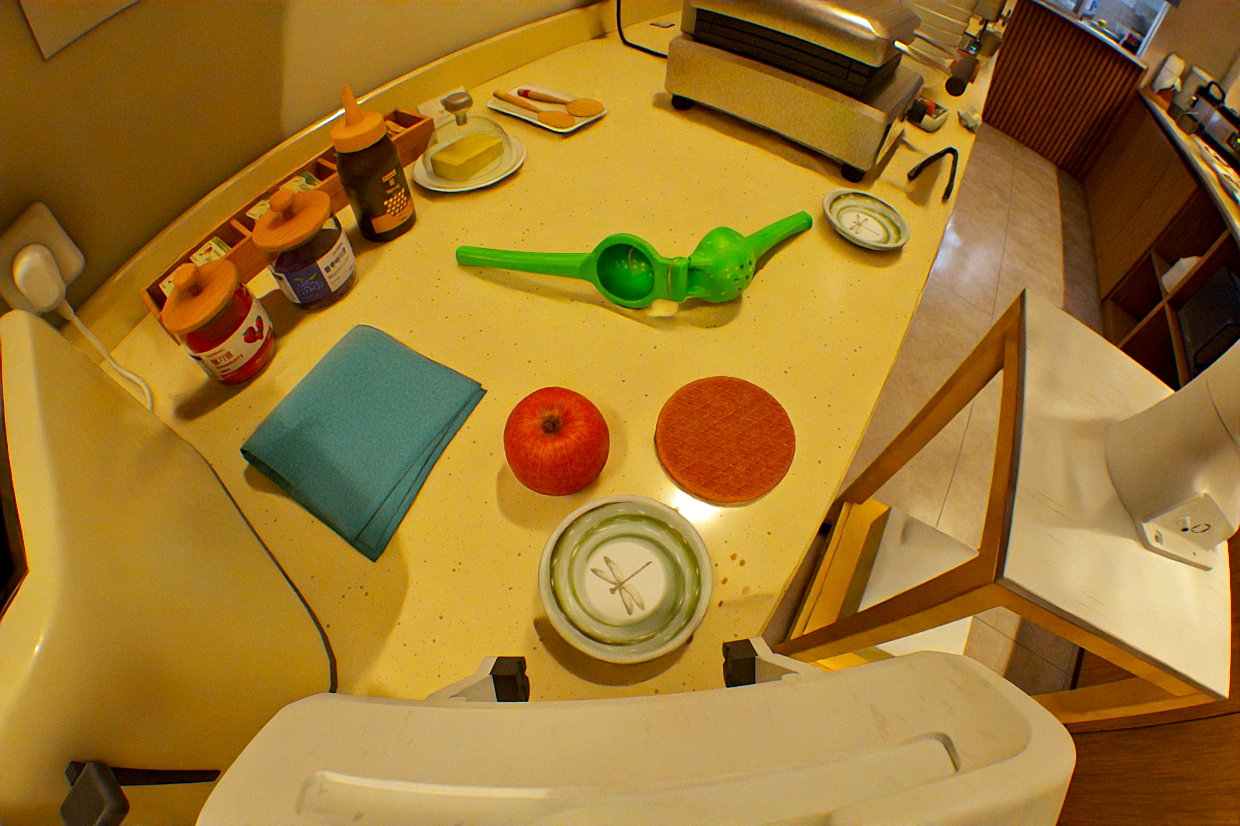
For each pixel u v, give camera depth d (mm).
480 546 295
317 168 445
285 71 370
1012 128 2797
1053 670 1081
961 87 407
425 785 86
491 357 364
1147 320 1466
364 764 89
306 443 297
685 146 536
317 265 337
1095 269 2106
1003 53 2443
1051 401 451
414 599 274
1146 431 377
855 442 355
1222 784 422
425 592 276
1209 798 430
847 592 950
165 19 225
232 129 358
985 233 2062
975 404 1515
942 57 665
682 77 538
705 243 361
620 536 296
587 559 287
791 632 932
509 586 284
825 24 408
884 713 104
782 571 303
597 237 439
